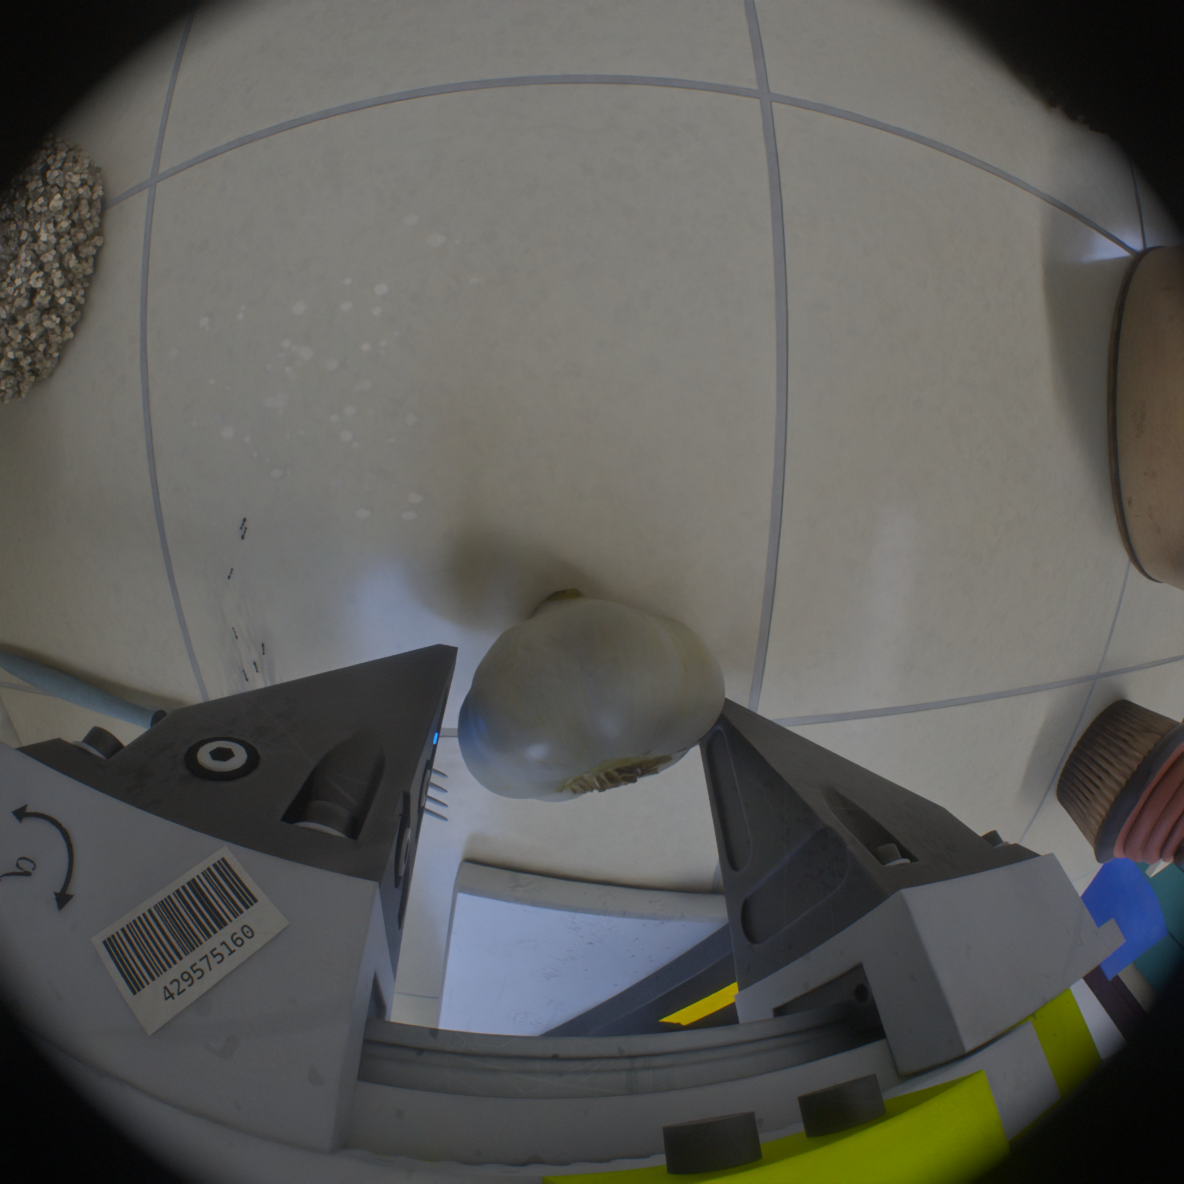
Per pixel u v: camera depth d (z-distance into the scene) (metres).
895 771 0.121
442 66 0.063
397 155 0.071
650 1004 0.126
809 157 0.070
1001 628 0.107
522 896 0.120
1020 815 0.135
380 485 0.094
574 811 0.122
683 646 0.074
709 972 0.119
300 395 0.087
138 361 0.081
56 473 0.089
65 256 0.057
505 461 0.093
